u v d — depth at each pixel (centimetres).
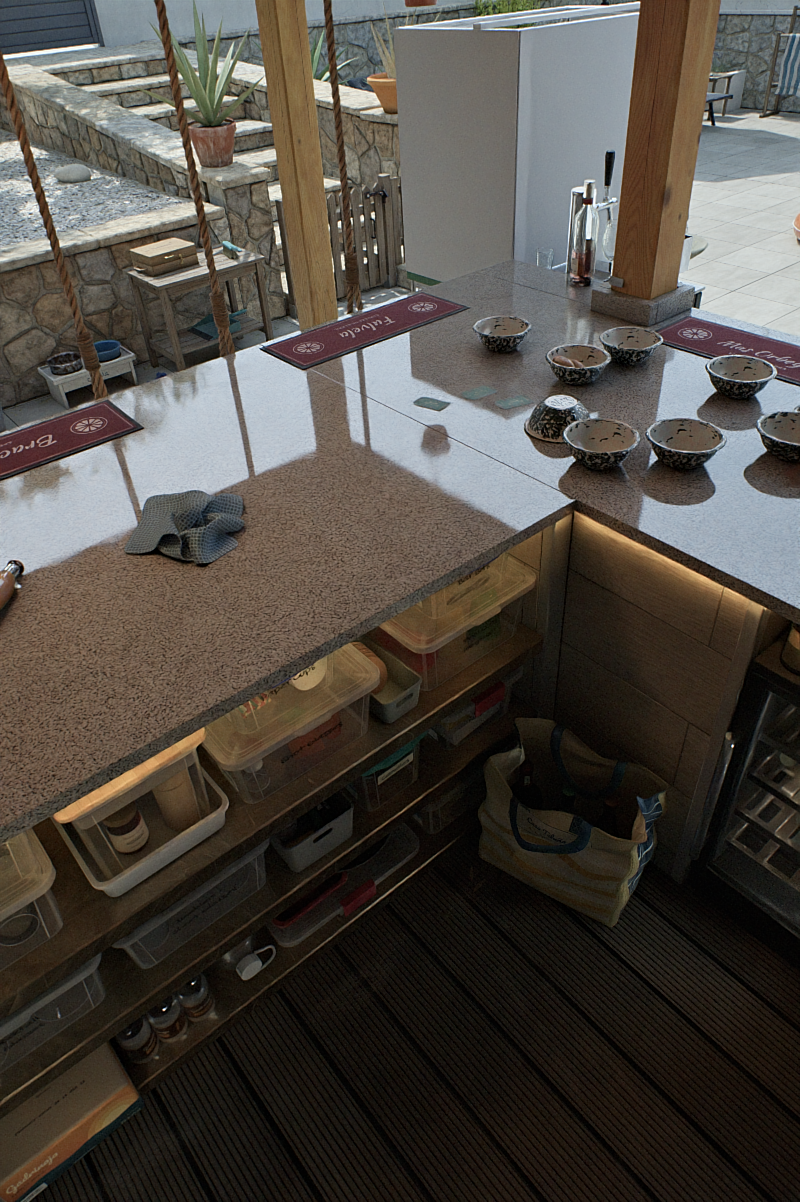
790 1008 168.9
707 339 213.1
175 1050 164.8
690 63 189.7
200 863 140.5
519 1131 154.1
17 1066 139.0
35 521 162.0
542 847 165.4
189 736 131.2
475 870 198.7
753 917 177.0
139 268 420.6
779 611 131.3
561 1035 167.4
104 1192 152.2
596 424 169.6
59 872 140.6
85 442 187.0
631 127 204.0
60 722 118.0
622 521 150.0
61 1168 146.9
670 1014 169.3
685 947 180.5
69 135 585.2
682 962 177.8
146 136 513.6
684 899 189.4
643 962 178.3
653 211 209.7
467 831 202.3
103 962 153.0
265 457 177.1
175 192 494.0
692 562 141.1
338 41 934.0
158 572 145.8
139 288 433.1
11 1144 142.2
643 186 208.7
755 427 175.2
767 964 176.5
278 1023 172.7
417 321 235.3
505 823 177.2
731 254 561.2
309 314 362.2
